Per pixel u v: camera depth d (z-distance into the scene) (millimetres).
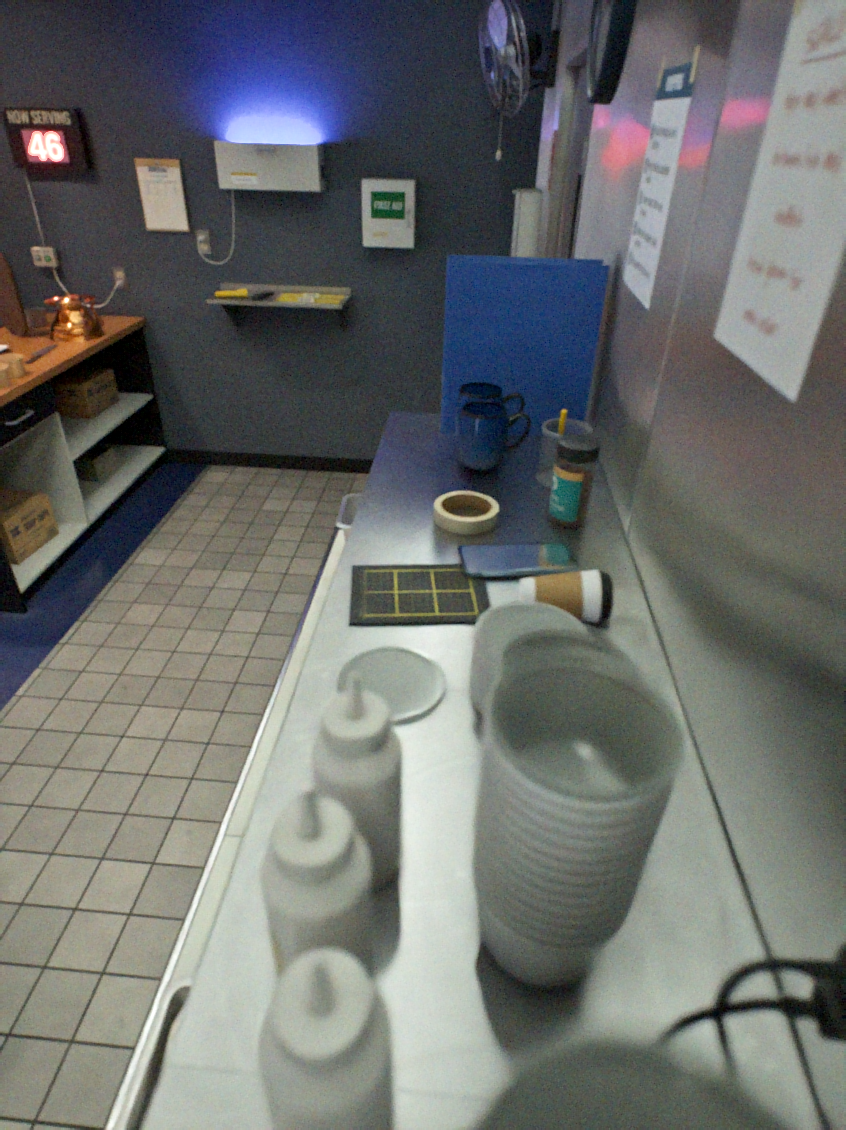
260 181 3284
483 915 476
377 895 536
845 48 474
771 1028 462
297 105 3220
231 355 3906
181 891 1915
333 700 483
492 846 417
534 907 417
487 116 3182
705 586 681
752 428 592
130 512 3761
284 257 3594
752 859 539
